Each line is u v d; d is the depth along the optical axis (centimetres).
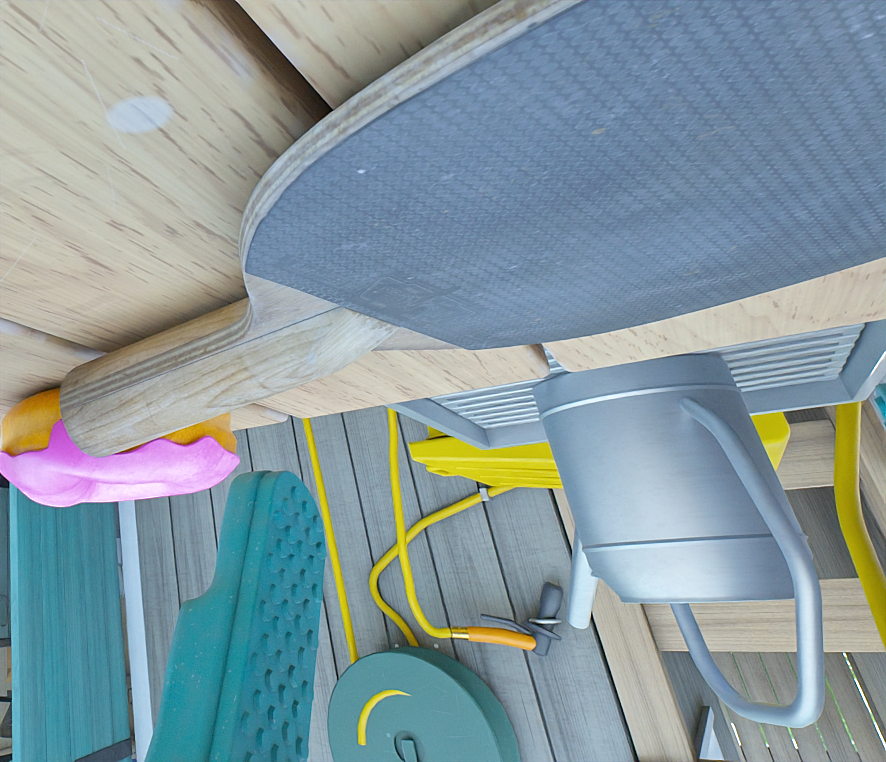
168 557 224.5
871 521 215.6
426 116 11.4
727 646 148.5
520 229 14.8
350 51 12.0
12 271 19.5
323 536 14.4
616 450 68.7
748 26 10.0
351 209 13.7
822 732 421.0
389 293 17.3
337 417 206.9
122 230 17.6
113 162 14.8
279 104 13.4
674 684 240.7
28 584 189.1
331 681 186.8
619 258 16.3
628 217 14.7
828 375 80.8
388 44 11.9
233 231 17.9
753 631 147.0
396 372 30.5
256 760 10.6
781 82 11.1
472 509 180.0
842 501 81.5
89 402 23.8
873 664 344.7
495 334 20.2
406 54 12.1
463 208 14.0
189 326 21.8
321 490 194.0
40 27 11.2
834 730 418.5
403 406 75.3
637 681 152.5
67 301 21.7
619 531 67.4
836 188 14.1
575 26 9.8
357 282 16.7
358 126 11.6
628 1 9.5
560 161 12.7
